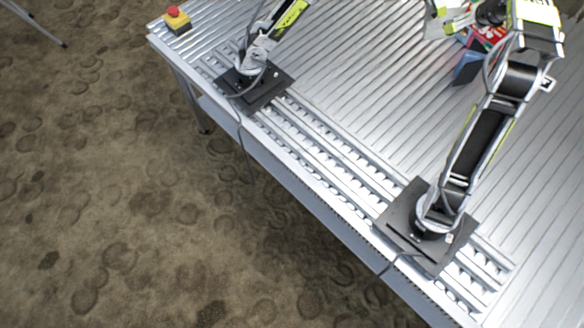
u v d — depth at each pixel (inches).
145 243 62.79
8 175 70.28
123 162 71.08
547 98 41.24
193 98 63.64
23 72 83.89
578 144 38.11
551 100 41.08
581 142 38.23
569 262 32.11
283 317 56.30
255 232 63.26
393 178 36.15
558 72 43.73
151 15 92.80
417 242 31.17
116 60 85.08
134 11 93.75
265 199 66.35
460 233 32.23
